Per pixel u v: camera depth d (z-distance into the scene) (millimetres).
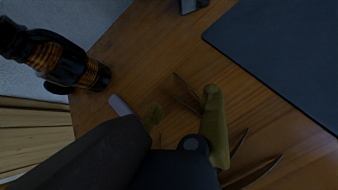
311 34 132
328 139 109
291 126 122
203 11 206
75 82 204
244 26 166
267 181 119
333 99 112
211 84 104
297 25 140
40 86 378
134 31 276
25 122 433
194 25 207
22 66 308
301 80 126
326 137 110
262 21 158
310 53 128
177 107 181
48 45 163
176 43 214
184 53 201
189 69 189
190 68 189
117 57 278
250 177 118
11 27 132
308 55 128
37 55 156
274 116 130
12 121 399
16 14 233
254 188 122
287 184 113
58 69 173
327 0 134
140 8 289
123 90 241
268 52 145
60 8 261
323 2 135
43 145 624
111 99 233
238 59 158
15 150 531
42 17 257
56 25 280
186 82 186
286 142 121
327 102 114
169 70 205
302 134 117
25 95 374
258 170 120
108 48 304
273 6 156
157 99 201
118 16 340
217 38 179
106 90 265
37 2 236
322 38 127
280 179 116
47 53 161
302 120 120
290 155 117
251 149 131
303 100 121
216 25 185
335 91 113
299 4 144
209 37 185
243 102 146
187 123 169
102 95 266
